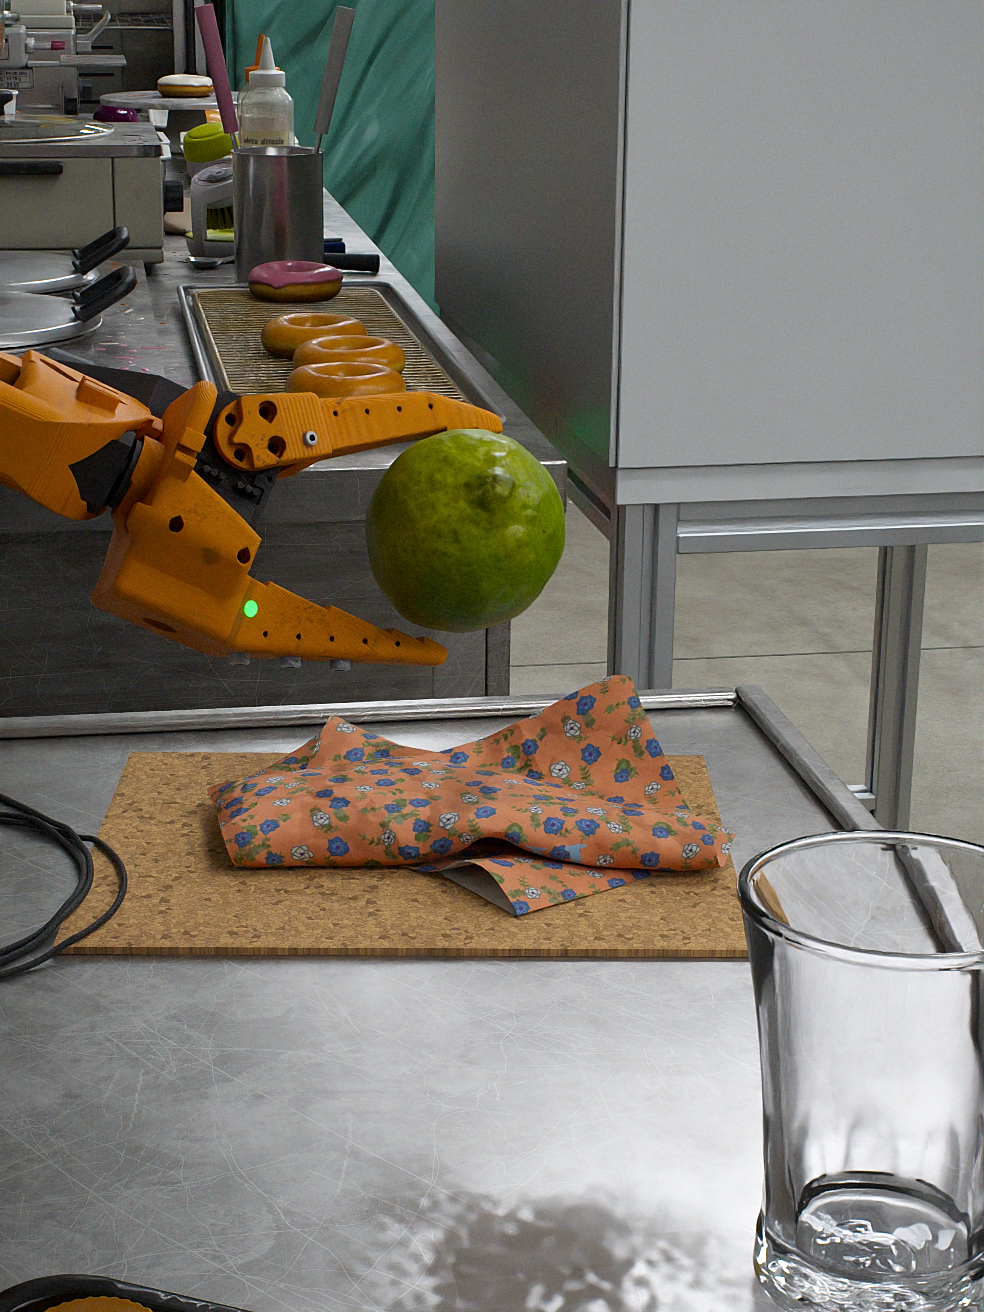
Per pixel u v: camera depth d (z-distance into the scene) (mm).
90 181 2441
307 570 1676
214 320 2150
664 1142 744
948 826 3452
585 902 916
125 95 3751
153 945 873
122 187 2448
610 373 1888
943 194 1888
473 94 2409
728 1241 689
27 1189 713
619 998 843
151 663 1677
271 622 654
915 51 1850
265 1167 727
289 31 5115
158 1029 815
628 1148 740
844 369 1916
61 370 667
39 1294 564
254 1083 778
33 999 836
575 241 1988
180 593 640
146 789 1028
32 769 1059
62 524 1620
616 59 1822
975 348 1932
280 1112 760
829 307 1898
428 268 5319
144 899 914
